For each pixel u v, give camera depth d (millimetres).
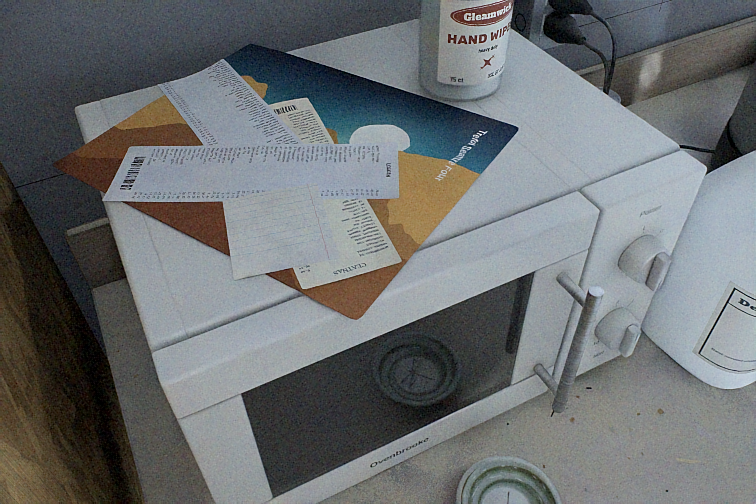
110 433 738
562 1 797
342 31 781
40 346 554
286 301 446
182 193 525
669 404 684
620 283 599
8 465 368
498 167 541
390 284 454
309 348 445
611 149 554
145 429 679
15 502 357
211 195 522
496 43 578
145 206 515
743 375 671
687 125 1041
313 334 437
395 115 598
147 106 618
